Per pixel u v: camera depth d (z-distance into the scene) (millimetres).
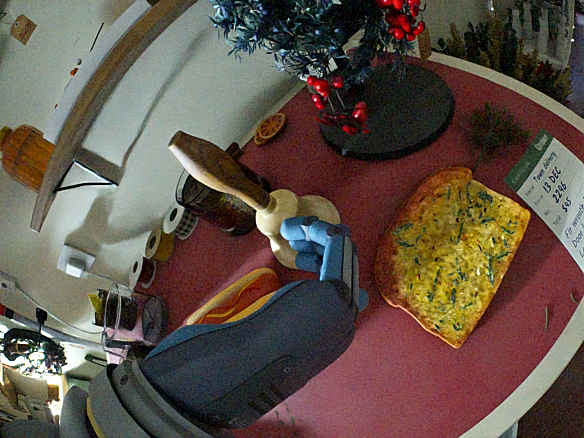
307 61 150
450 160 181
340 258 100
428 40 207
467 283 125
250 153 355
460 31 488
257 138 357
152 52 241
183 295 308
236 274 266
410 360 137
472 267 127
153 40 221
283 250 216
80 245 340
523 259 115
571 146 100
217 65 309
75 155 255
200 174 130
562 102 295
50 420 594
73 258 332
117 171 320
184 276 323
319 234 126
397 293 154
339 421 138
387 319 161
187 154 120
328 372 165
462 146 178
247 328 72
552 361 66
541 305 92
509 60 341
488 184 152
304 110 329
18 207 210
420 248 155
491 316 116
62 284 346
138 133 307
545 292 93
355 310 90
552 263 96
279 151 317
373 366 149
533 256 110
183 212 337
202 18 244
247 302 205
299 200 197
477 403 90
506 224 118
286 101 369
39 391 424
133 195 362
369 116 235
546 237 106
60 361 339
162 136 334
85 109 152
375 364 149
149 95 281
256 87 368
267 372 64
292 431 150
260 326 72
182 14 224
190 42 262
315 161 272
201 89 322
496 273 114
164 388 51
